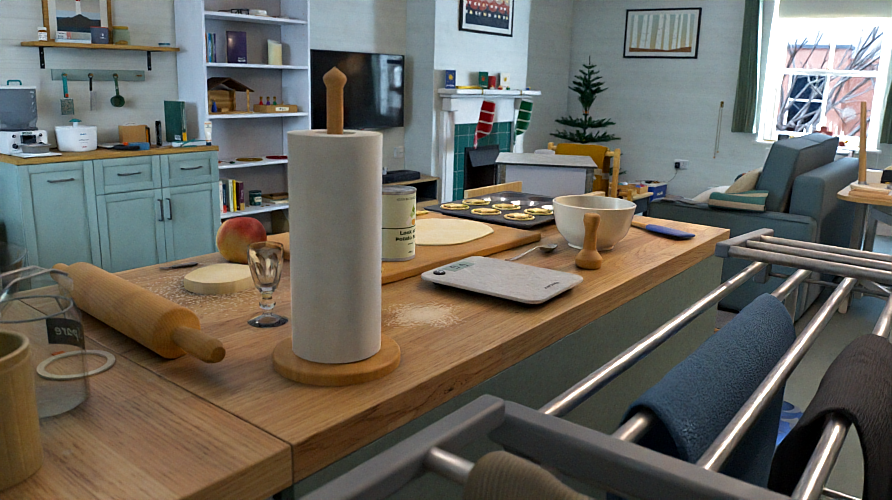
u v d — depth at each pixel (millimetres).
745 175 3760
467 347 788
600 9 7451
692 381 635
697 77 6944
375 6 5283
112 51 3766
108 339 776
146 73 3945
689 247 1318
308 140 646
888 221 3501
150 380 676
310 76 4757
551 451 535
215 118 4331
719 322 3493
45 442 553
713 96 6879
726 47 6719
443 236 1256
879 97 6110
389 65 5333
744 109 6662
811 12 6286
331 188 653
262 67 4228
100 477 508
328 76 664
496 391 818
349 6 5077
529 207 1577
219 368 710
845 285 983
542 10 7159
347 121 5087
